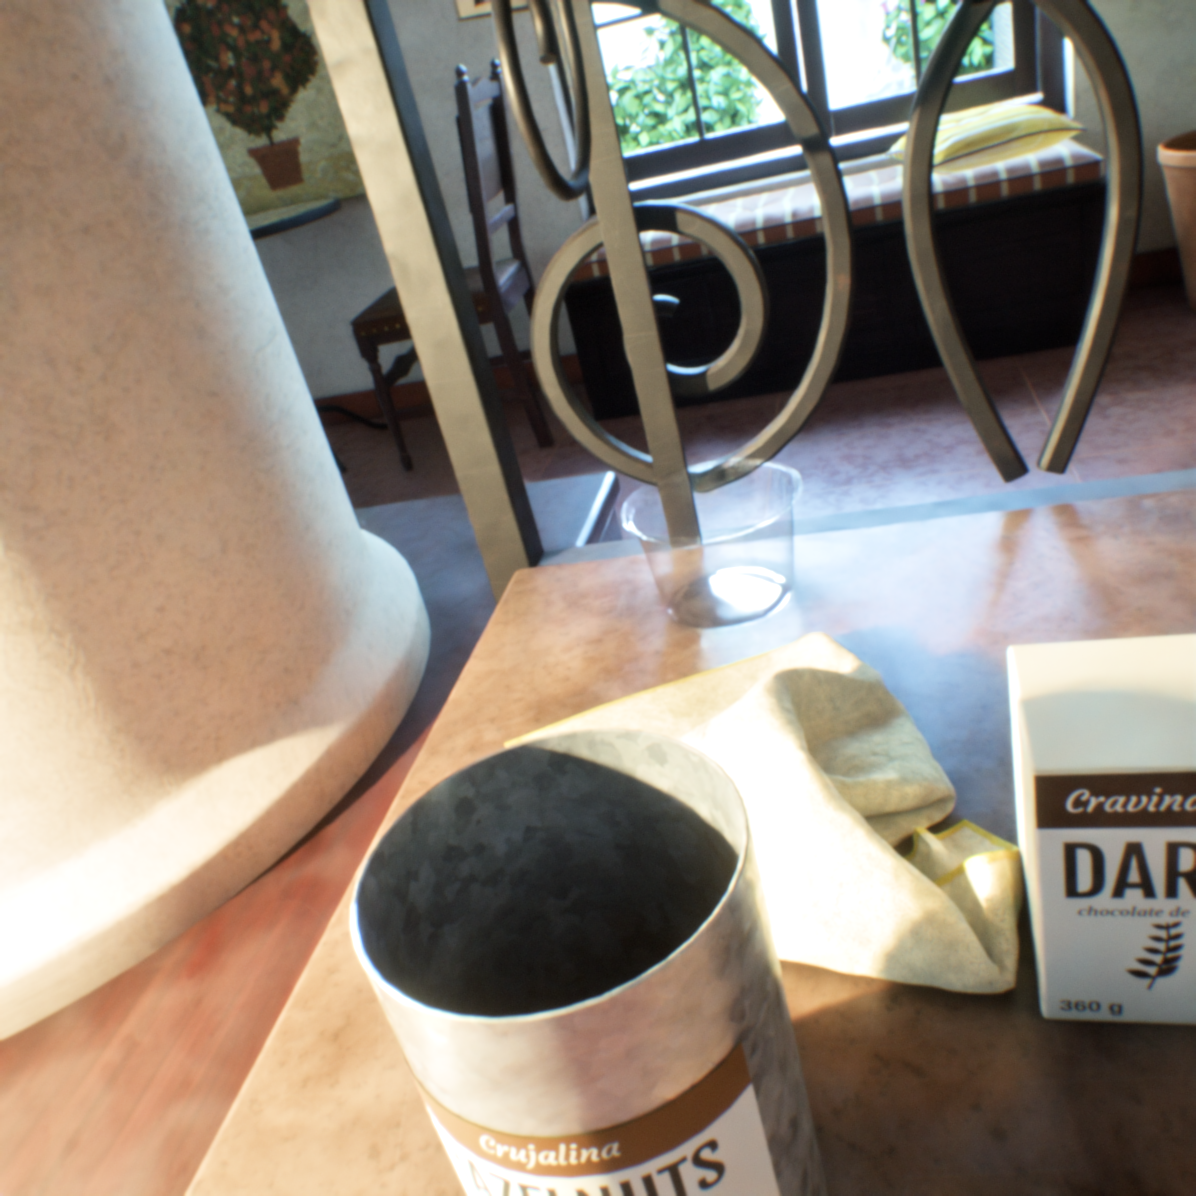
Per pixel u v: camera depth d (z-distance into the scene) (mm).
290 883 734
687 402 2987
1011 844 444
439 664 965
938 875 433
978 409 721
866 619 642
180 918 710
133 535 686
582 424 780
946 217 2598
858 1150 352
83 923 673
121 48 695
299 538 835
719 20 634
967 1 607
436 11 2997
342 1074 428
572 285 2879
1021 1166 335
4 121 604
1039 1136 342
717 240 697
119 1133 577
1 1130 597
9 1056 647
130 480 682
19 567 633
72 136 645
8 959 655
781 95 648
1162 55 2738
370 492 2964
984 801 482
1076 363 699
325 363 3604
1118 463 2084
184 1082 598
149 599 699
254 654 776
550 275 729
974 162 2575
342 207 3326
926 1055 377
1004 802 479
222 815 734
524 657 696
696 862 331
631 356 721
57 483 643
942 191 2583
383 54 669
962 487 2147
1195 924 341
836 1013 400
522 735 616
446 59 3055
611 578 771
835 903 410
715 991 248
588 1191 257
